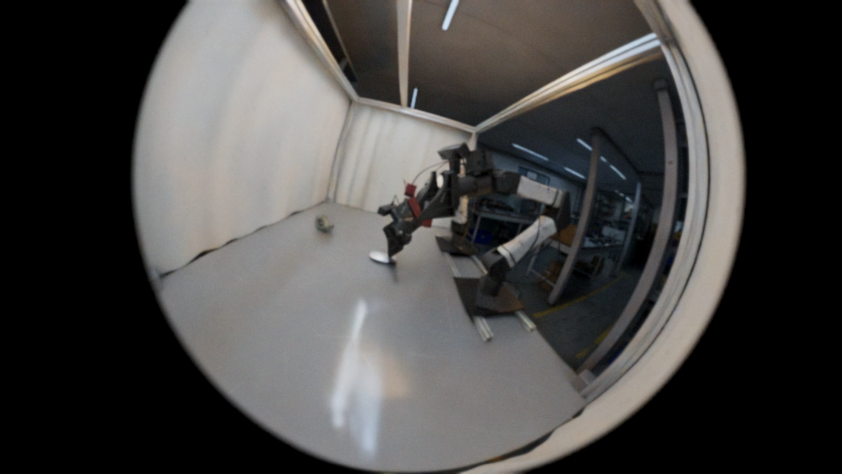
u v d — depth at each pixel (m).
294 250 0.421
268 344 0.099
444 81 1.763
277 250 0.371
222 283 0.124
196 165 0.128
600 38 0.501
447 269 0.649
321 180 0.963
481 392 0.137
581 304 1.409
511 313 0.401
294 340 0.145
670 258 0.546
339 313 0.274
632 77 0.573
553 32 0.673
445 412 0.093
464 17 0.811
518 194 0.443
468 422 0.070
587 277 2.233
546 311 1.374
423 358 0.218
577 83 0.373
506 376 0.172
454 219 0.848
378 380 0.142
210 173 0.178
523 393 0.118
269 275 0.261
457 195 0.398
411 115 1.175
